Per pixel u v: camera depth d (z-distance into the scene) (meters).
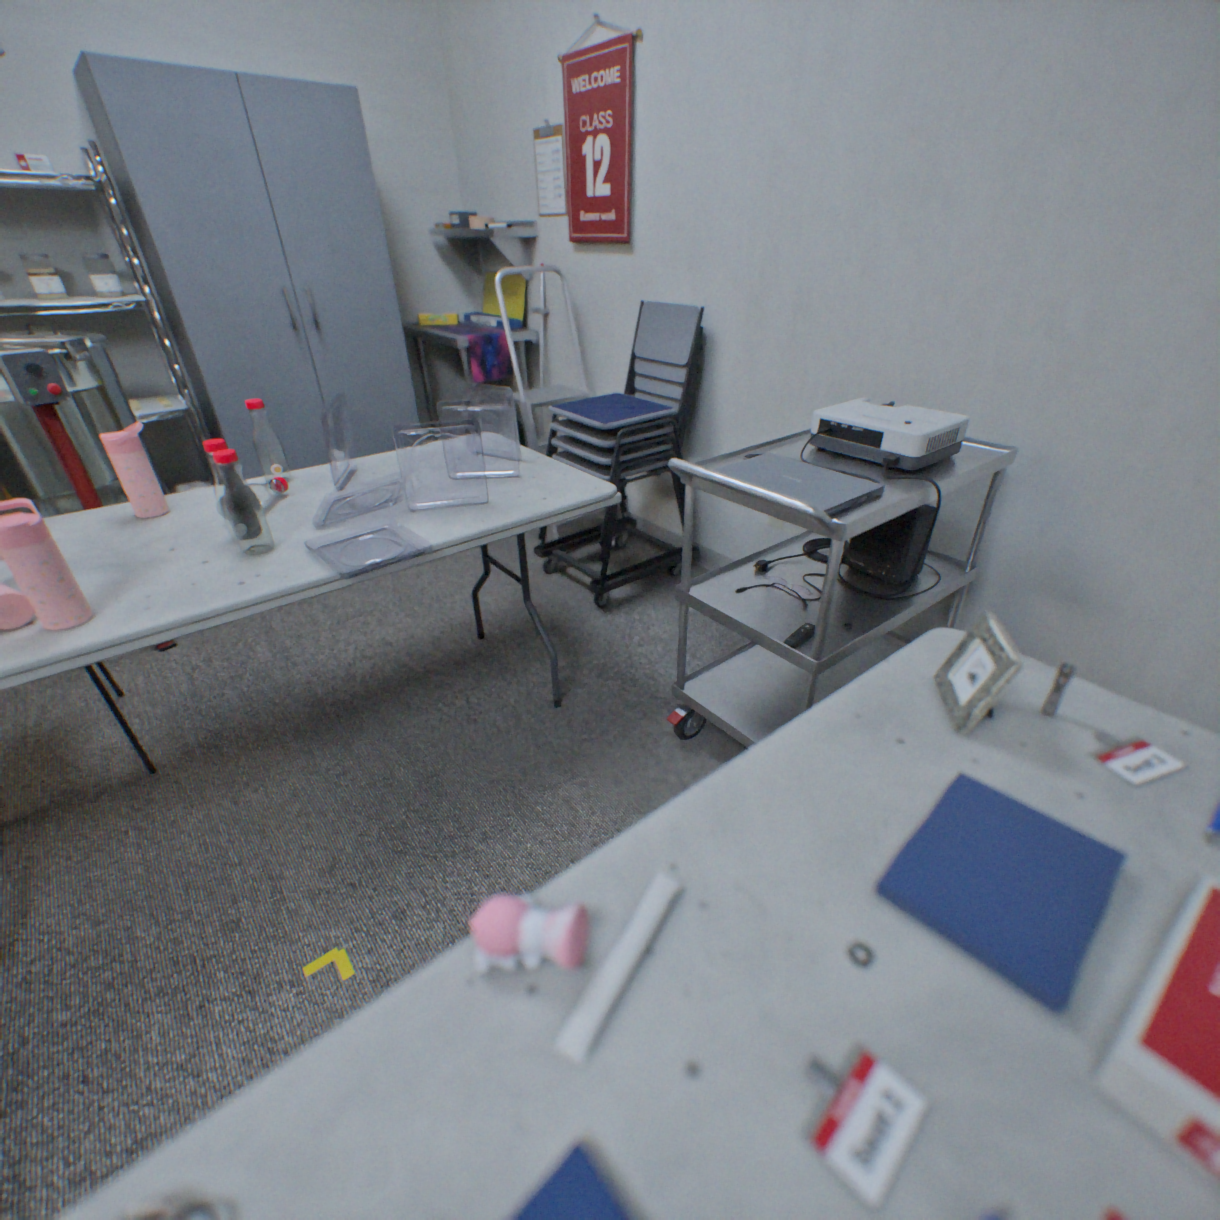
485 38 2.924
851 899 0.671
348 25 2.955
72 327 2.787
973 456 1.597
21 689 2.231
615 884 0.689
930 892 0.650
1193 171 1.355
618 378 2.979
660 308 2.522
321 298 2.886
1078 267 1.542
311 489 1.761
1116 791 0.795
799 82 1.903
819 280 2.049
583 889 0.685
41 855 1.640
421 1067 0.546
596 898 0.675
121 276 2.816
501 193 3.213
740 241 2.228
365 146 2.769
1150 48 1.349
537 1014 0.579
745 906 0.665
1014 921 0.624
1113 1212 0.467
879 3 1.687
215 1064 1.225
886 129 1.764
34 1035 1.282
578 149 2.655
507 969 0.614
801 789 0.801
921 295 1.828
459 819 1.703
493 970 0.613
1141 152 1.403
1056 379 1.646
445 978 0.608
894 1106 0.516
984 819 0.728
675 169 2.343
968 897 0.646
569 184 2.761
